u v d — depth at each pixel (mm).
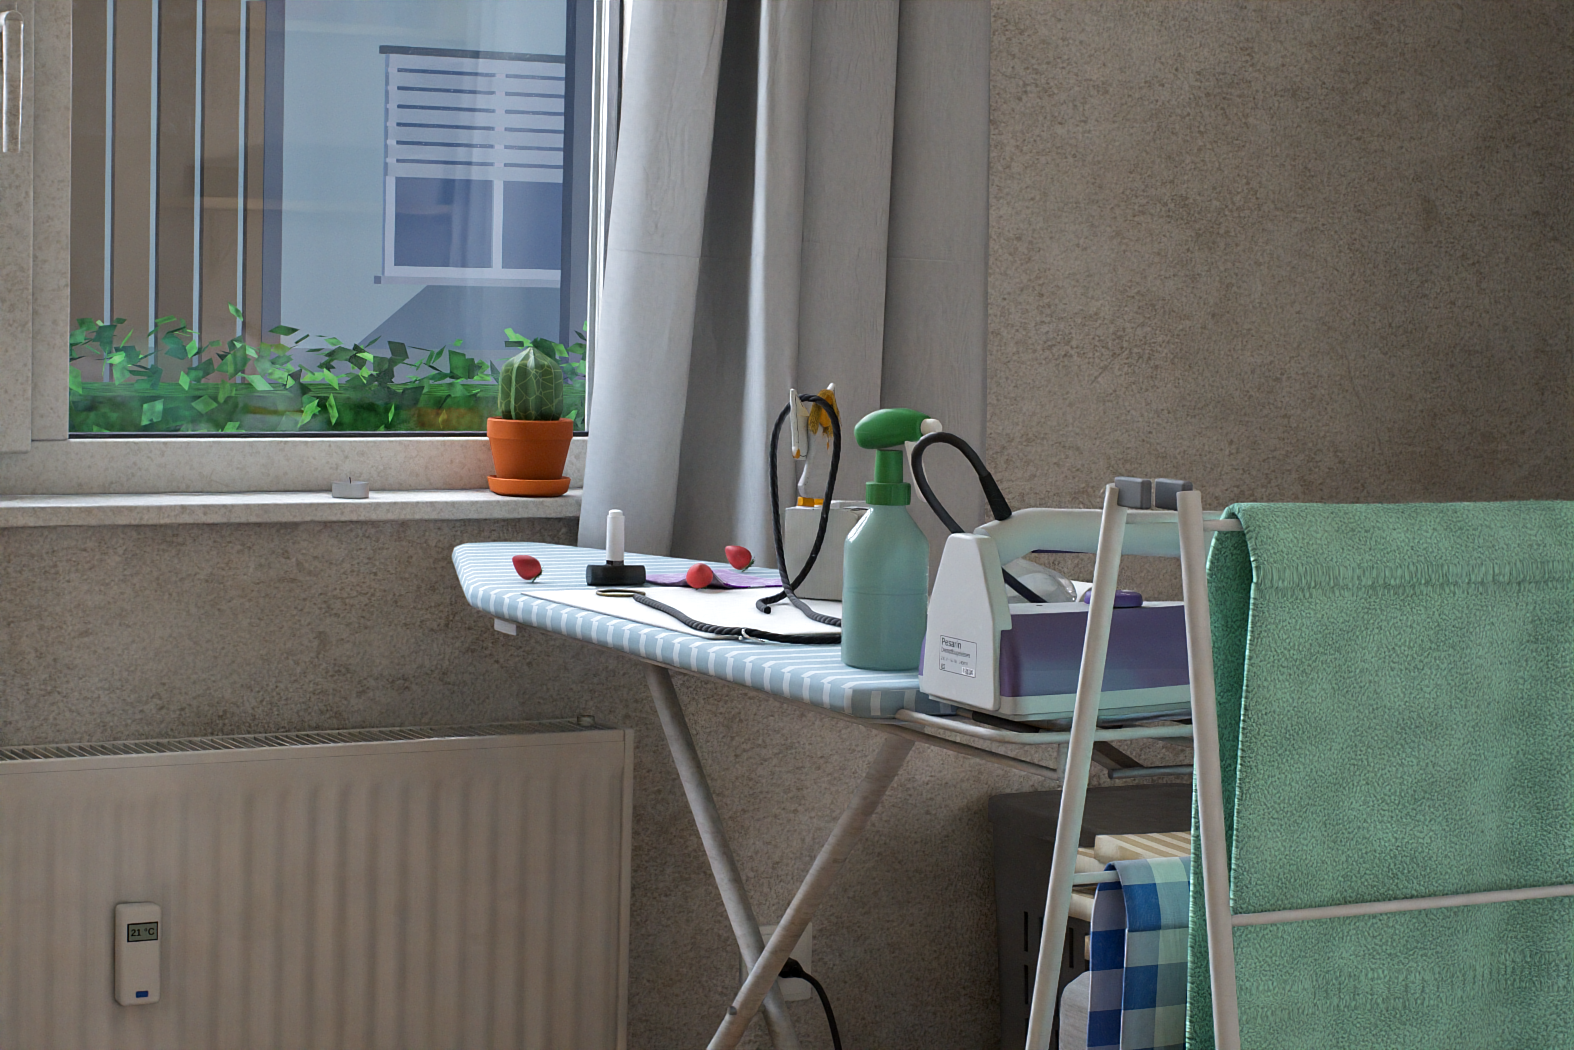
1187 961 2059
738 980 3583
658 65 3327
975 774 3709
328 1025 3220
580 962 3352
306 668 3308
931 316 3460
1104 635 1982
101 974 3104
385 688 3351
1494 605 2018
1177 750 3843
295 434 3399
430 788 3250
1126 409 3765
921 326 3464
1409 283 3949
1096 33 3699
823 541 2856
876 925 3663
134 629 3217
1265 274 3843
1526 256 4033
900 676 2379
